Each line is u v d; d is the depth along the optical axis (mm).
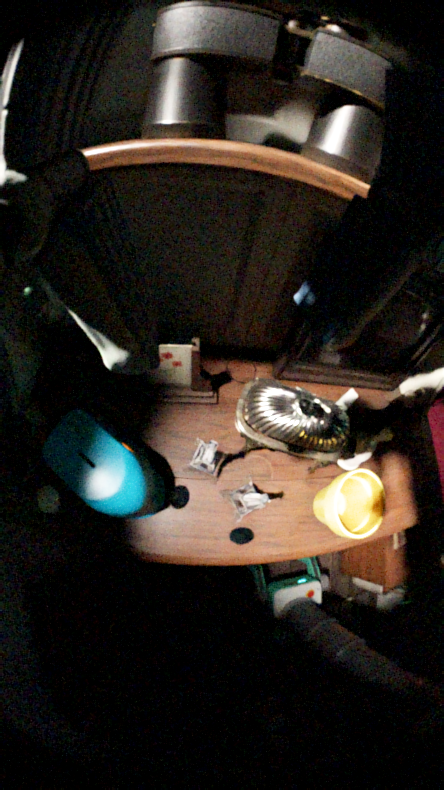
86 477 229
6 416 327
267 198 201
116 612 808
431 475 888
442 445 649
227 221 239
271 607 689
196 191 201
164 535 295
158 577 970
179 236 258
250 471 360
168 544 290
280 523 324
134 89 73
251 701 516
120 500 228
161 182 185
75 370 365
